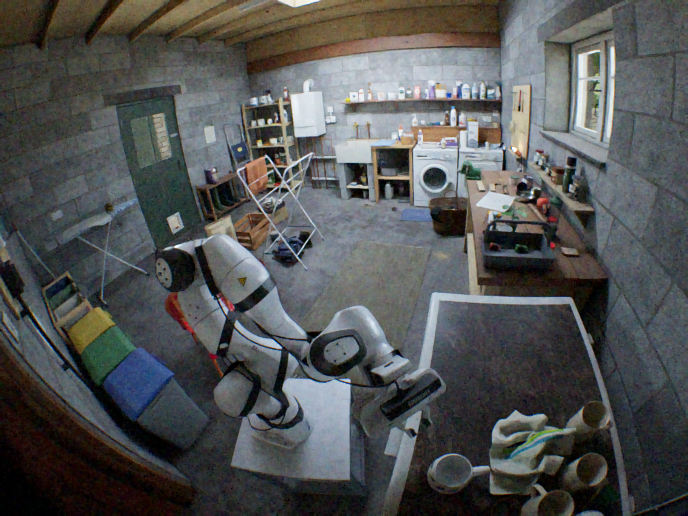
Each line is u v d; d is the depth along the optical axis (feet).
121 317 5.294
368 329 1.621
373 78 12.630
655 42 1.543
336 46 12.344
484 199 5.629
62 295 3.524
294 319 6.172
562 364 1.865
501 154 10.335
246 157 14.682
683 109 1.349
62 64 4.163
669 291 1.467
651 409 1.086
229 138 13.574
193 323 1.574
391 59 12.030
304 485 2.168
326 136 14.518
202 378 4.156
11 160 2.875
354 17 11.616
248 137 14.582
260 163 8.444
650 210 1.973
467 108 11.932
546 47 5.146
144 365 2.684
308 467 1.593
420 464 1.282
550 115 5.749
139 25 6.269
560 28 4.011
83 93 5.323
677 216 1.511
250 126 15.211
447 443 1.424
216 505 1.688
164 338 4.997
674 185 1.573
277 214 11.396
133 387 2.235
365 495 2.183
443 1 8.868
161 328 5.298
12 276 1.046
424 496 1.023
